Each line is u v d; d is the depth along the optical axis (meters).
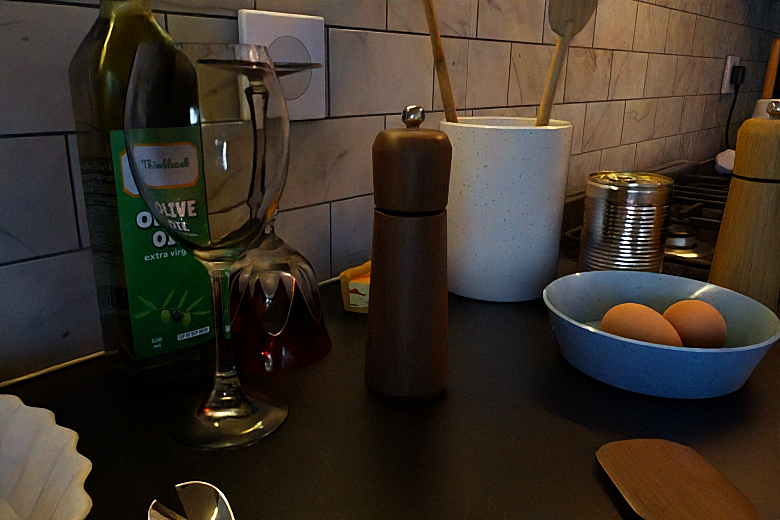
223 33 0.471
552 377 0.427
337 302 0.559
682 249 0.791
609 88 1.006
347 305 0.536
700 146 1.442
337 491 0.309
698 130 1.411
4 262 0.390
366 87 0.595
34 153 0.390
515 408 0.387
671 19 1.146
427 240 0.367
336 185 0.592
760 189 0.496
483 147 0.527
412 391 0.388
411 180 0.354
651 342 0.408
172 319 0.381
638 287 0.515
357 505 0.299
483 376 0.427
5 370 0.404
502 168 0.527
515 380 0.422
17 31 0.370
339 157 0.587
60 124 0.398
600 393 0.407
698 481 0.307
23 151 0.385
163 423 0.365
